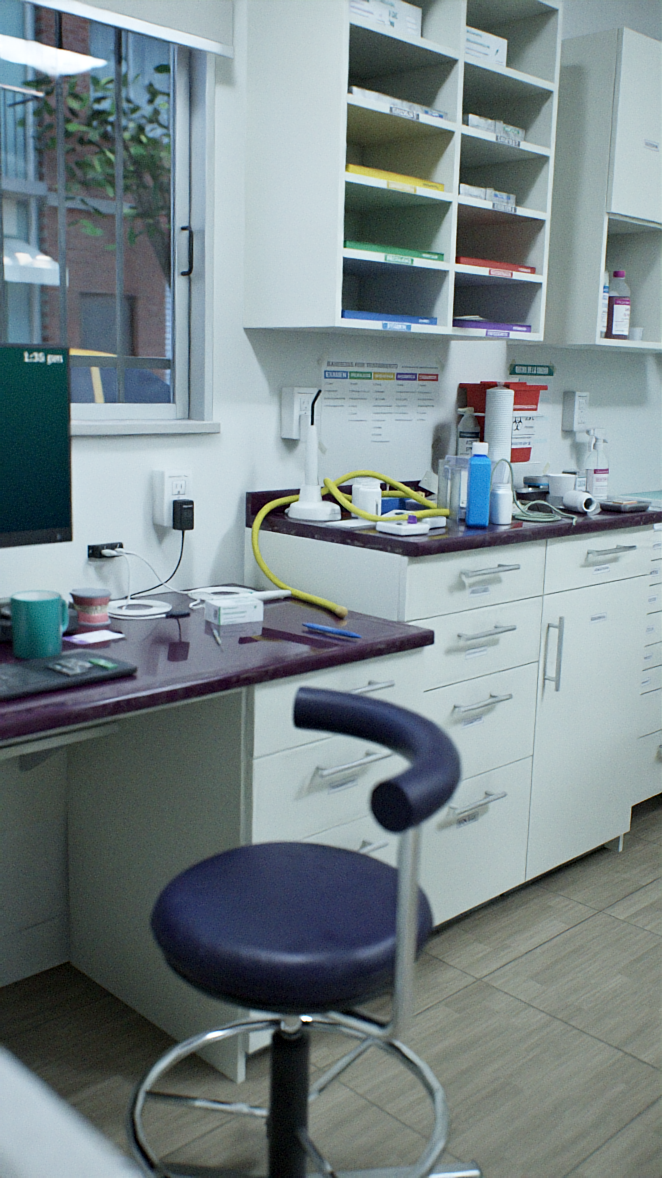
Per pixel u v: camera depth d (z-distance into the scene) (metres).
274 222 2.304
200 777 1.919
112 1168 0.526
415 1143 1.802
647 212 2.897
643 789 3.020
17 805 2.171
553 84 2.577
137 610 2.150
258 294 2.362
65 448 1.856
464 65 2.391
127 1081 1.939
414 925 1.248
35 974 2.271
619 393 3.483
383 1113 1.873
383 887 1.452
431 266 2.382
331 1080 1.567
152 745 2.012
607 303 2.918
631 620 2.770
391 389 2.761
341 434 2.664
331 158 2.170
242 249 2.377
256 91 2.299
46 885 2.274
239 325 2.402
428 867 2.341
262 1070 1.980
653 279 3.070
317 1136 1.812
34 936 2.265
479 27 2.697
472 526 2.350
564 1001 2.227
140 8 2.072
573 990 2.268
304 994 1.273
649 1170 1.756
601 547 2.623
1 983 2.224
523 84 2.532
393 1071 1.987
